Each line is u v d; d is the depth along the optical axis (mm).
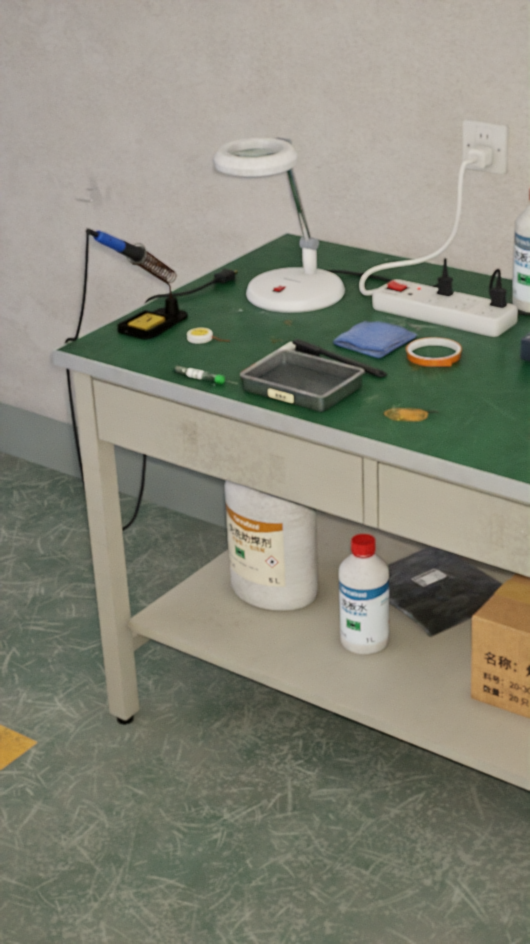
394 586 2871
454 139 2799
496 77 2701
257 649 2745
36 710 2988
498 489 2155
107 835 2669
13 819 2716
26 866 2610
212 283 2802
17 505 3695
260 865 2588
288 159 2535
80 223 3451
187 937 2453
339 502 2374
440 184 2854
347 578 2660
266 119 3032
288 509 2748
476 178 2804
